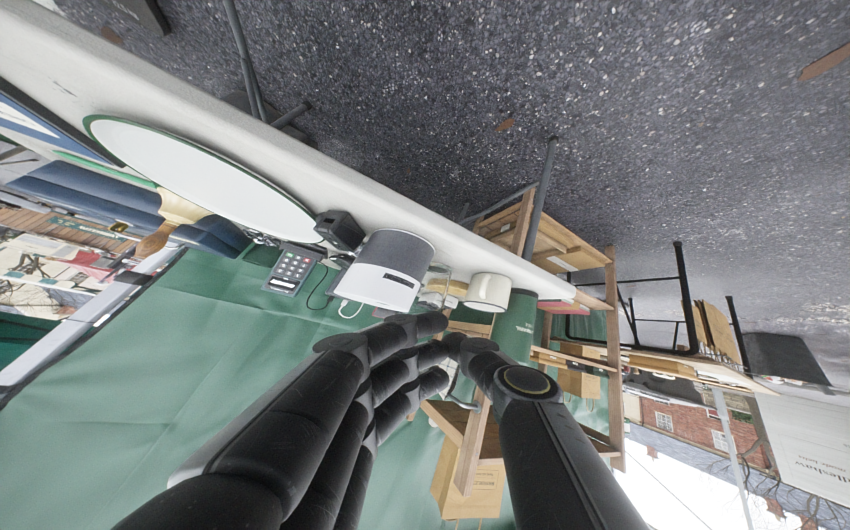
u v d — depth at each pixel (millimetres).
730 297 1334
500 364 105
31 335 1917
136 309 566
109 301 543
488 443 525
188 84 174
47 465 450
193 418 567
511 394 82
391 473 754
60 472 454
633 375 3986
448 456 574
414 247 281
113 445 493
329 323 770
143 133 203
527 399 79
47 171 330
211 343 616
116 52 156
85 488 467
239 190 276
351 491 71
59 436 465
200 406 575
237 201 314
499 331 384
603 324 1832
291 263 460
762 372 1724
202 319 616
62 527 442
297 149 204
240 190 275
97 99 182
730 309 1309
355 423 75
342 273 599
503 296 346
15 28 138
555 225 884
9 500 422
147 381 541
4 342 1848
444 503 499
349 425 73
